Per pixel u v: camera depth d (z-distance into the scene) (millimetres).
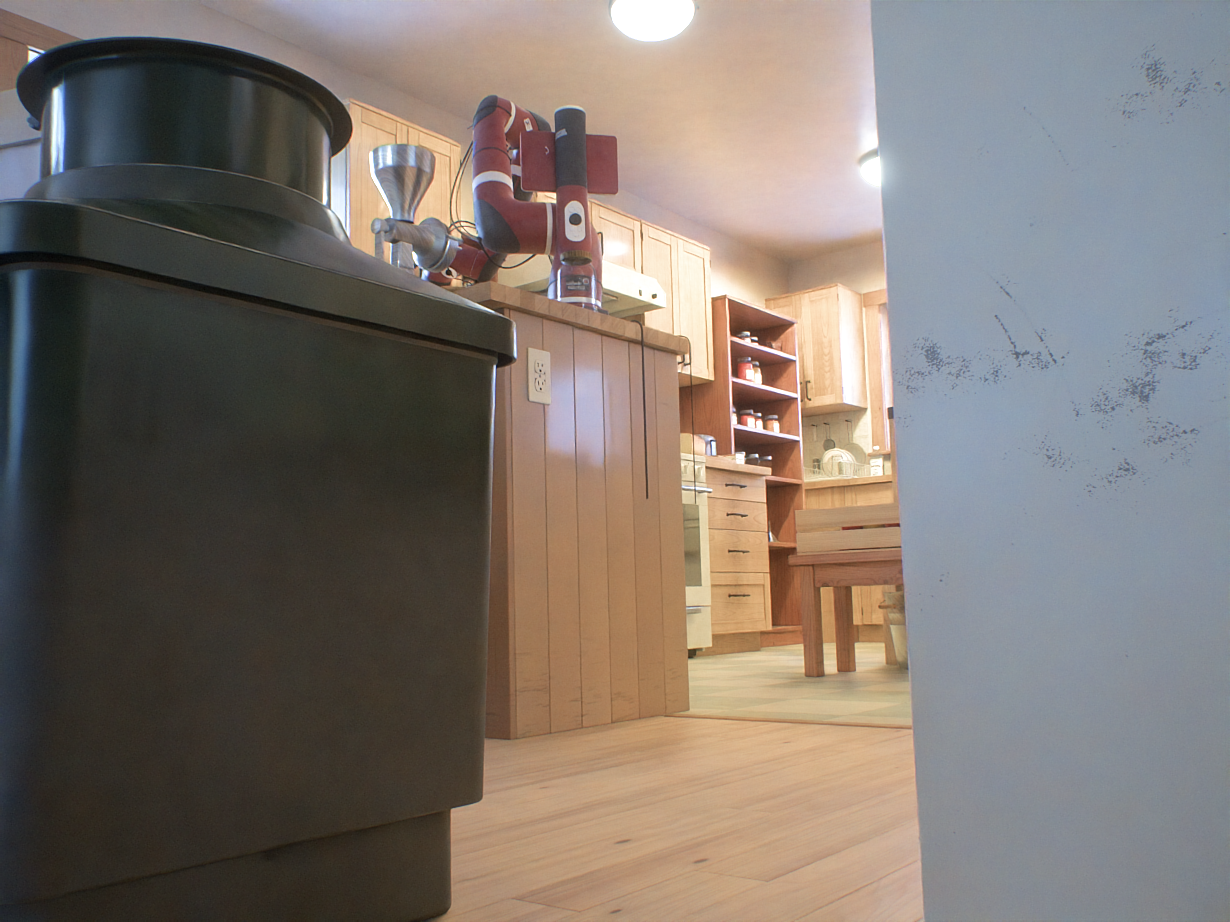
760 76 4669
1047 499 459
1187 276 433
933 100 505
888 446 6745
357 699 872
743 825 1298
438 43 4321
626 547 2522
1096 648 443
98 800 708
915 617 491
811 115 5062
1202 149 434
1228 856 409
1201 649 420
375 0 4002
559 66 4533
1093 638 444
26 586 688
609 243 5248
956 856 471
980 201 488
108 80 879
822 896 982
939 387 492
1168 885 420
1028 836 453
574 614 2358
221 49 880
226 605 785
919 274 503
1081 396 454
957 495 483
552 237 2866
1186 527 426
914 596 492
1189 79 439
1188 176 436
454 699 953
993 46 490
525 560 2255
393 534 908
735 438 6191
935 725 481
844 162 5623
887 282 512
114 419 727
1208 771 415
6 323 705
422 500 934
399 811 900
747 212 6313
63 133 891
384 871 908
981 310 483
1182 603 425
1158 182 443
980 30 494
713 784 1589
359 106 4114
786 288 7240
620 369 2571
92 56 884
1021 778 457
